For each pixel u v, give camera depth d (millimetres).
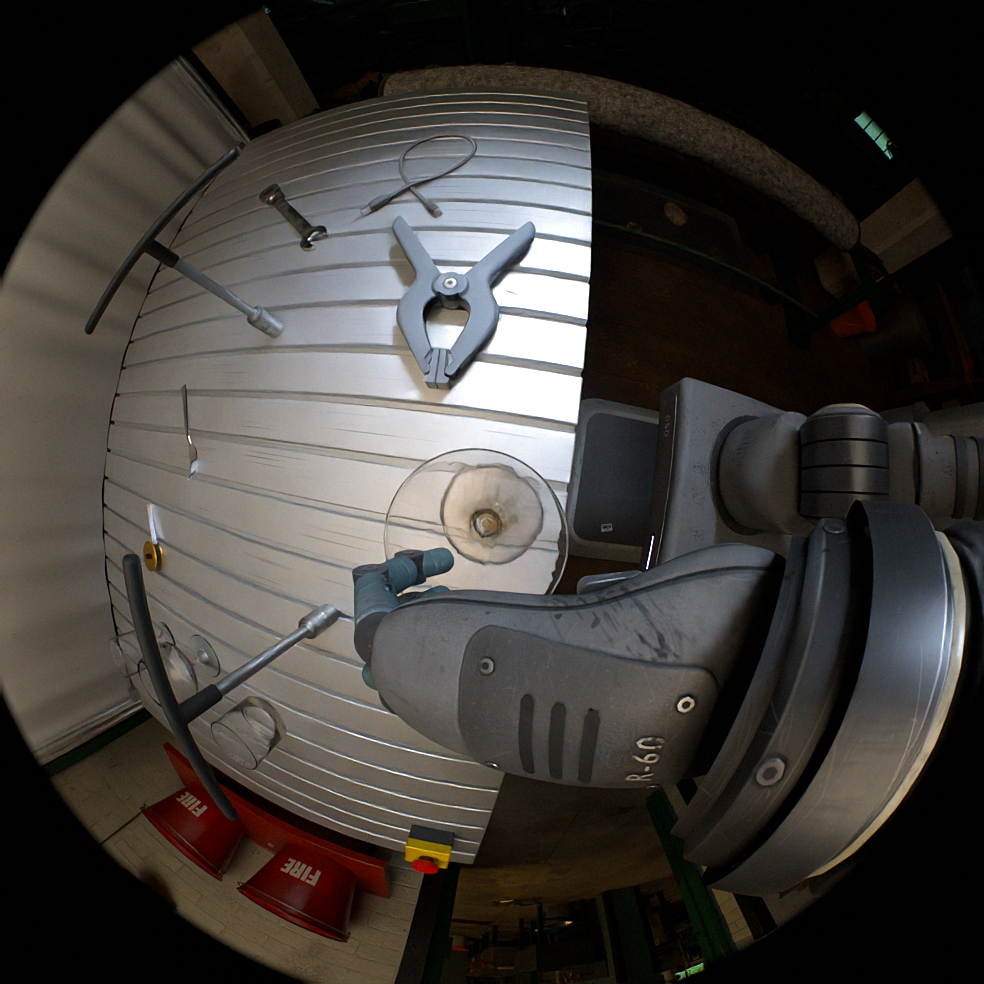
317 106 647
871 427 134
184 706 114
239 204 359
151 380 363
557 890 1064
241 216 363
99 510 365
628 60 794
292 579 344
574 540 843
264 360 347
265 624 346
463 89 338
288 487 344
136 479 364
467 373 334
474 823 332
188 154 230
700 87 803
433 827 335
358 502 339
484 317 306
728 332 1052
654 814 918
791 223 810
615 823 1059
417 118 341
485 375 333
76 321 195
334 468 341
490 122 335
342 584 340
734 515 323
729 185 1033
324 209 346
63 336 173
